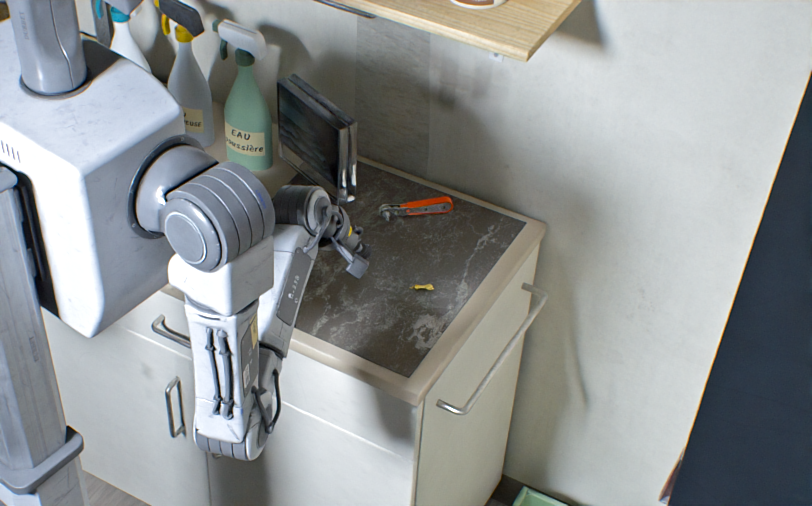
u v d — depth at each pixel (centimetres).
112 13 218.2
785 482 14.2
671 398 224.0
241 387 149.1
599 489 249.6
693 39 179.6
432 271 203.7
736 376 13.6
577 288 219.9
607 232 208.7
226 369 145.7
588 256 214.1
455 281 201.9
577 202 208.2
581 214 209.3
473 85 205.0
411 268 204.2
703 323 209.7
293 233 165.6
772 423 13.8
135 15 216.8
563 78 195.0
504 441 250.6
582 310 222.4
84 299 142.8
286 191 168.7
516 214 214.2
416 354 190.2
